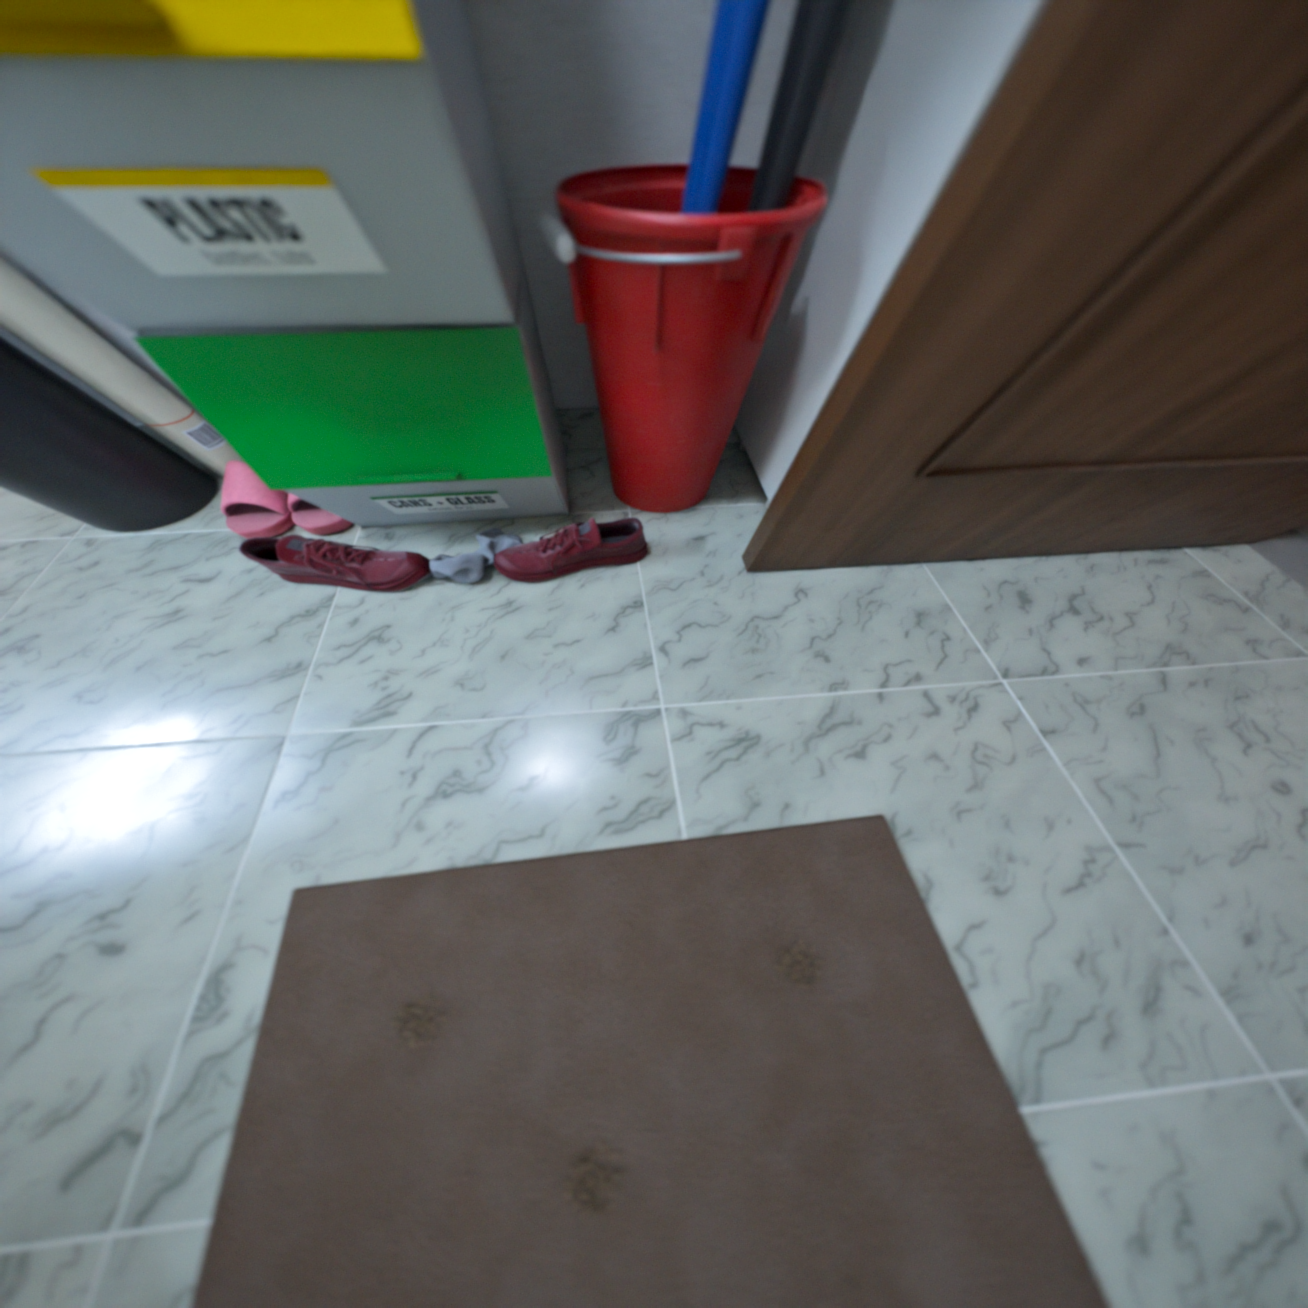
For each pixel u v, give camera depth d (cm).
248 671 45.0
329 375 34.2
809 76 26.3
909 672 45.8
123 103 18.7
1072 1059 29.0
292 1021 29.2
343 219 24.1
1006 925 33.2
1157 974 31.6
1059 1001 30.7
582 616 49.5
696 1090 27.6
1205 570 54.8
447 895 33.5
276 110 19.3
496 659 46.2
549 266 43.0
